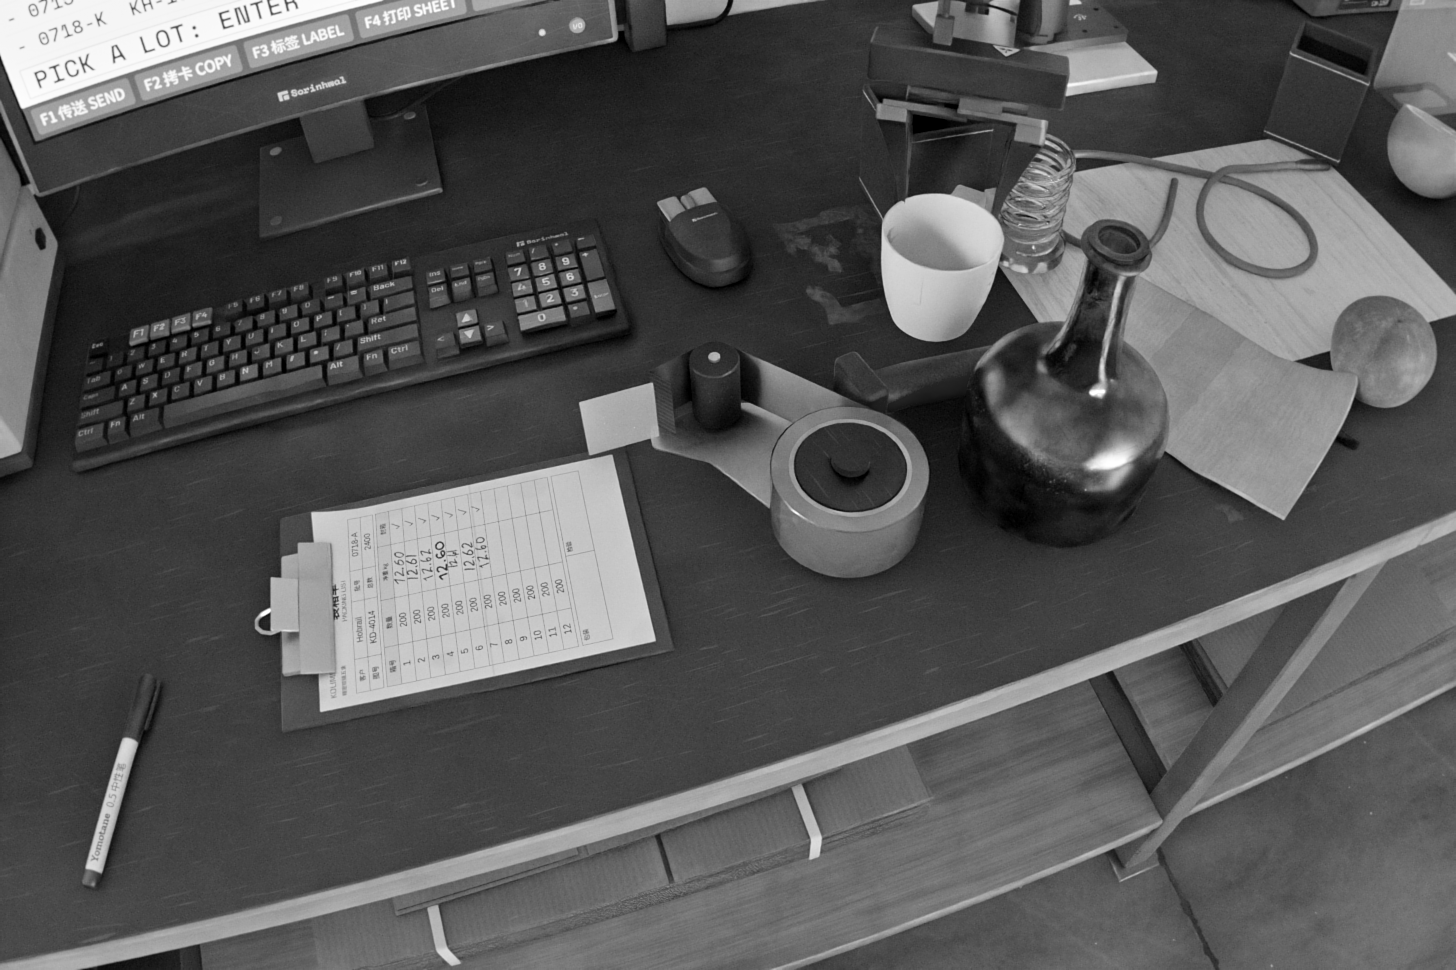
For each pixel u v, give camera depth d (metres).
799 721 0.632
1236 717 1.030
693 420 0.771
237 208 0.947
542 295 0.825
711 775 0.613
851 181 0.937
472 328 0.806
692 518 0.722
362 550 0.707
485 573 0.694
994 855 1.212
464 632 0.668
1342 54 0.945
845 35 1.093
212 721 0.634
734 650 0.662
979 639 0.662
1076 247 0.880
